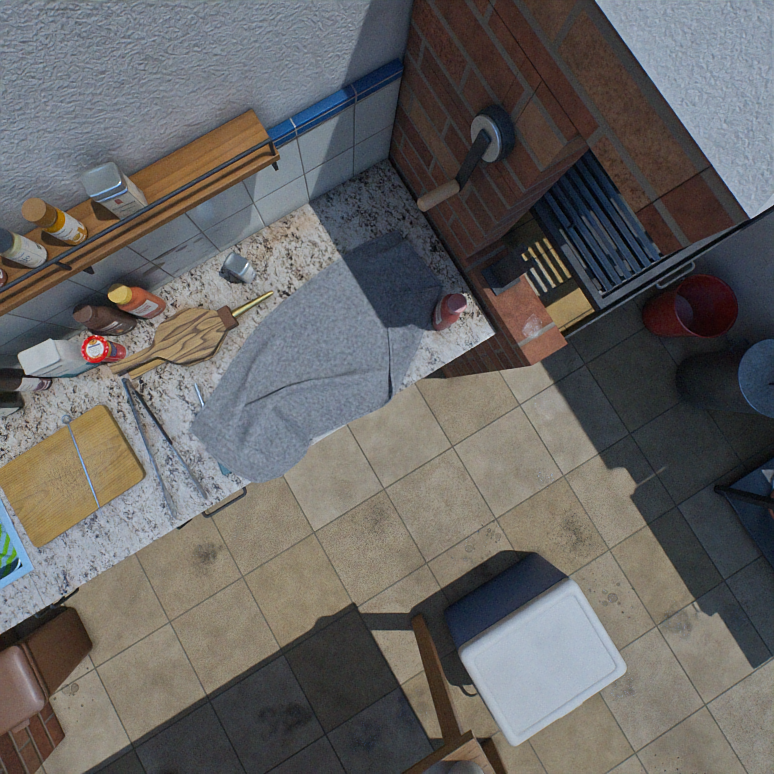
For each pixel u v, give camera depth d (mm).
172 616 1916
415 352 1122
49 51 506
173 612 1918
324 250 1166
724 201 439
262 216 1109
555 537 1947
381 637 1904
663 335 1989
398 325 1134
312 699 1877
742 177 422
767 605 1912
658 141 470
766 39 392
